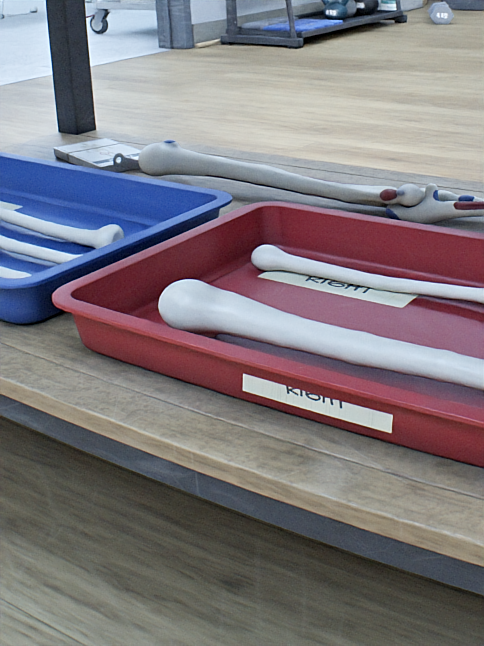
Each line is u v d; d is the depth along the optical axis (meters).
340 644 0.574
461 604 0.608
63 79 1.313
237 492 0.502
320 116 2.269
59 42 1.302
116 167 1.108
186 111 2.383
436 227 0.751
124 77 2.925
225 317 0.623
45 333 0.673
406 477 0.477
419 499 0.455
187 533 0.711
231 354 0.541
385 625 0.591
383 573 0.651
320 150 1.946
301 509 0.477
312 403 0.528
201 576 0.655
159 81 2.831
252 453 0.507
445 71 2.827
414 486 0.467
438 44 3.392
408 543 0.439
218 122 2.243
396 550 0.446
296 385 0.532
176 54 3.373
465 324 0.657
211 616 0.608
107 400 0.572
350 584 0.640
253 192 1.015
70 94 1.311
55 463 0.819
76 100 1.315
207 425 0.539
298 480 0.478
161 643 0.579
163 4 3.484
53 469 0.808
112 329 0.613
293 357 0.618
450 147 1.928
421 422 0.488
